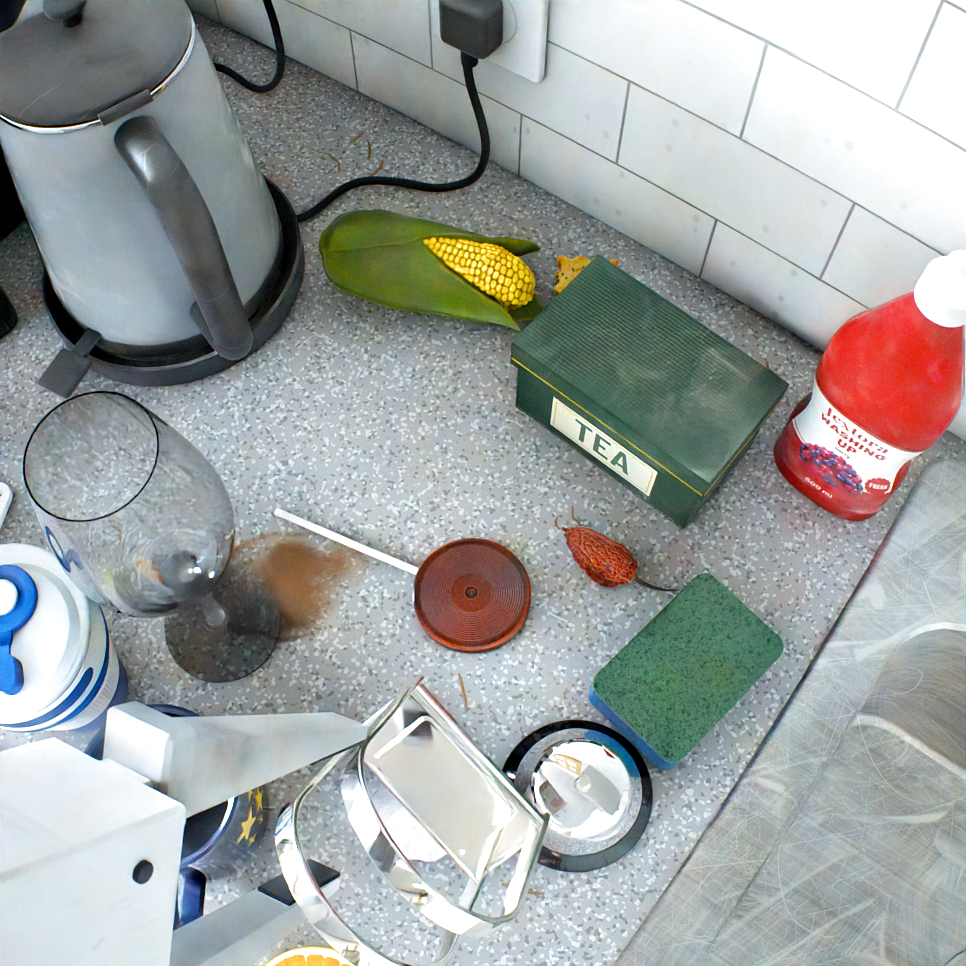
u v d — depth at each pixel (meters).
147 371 0.645
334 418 0.656
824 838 0.715
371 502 0.633
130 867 0.231
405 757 0.441
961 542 0.623
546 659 0.595
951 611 0.605
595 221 0.721
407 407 0.659
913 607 0.606
